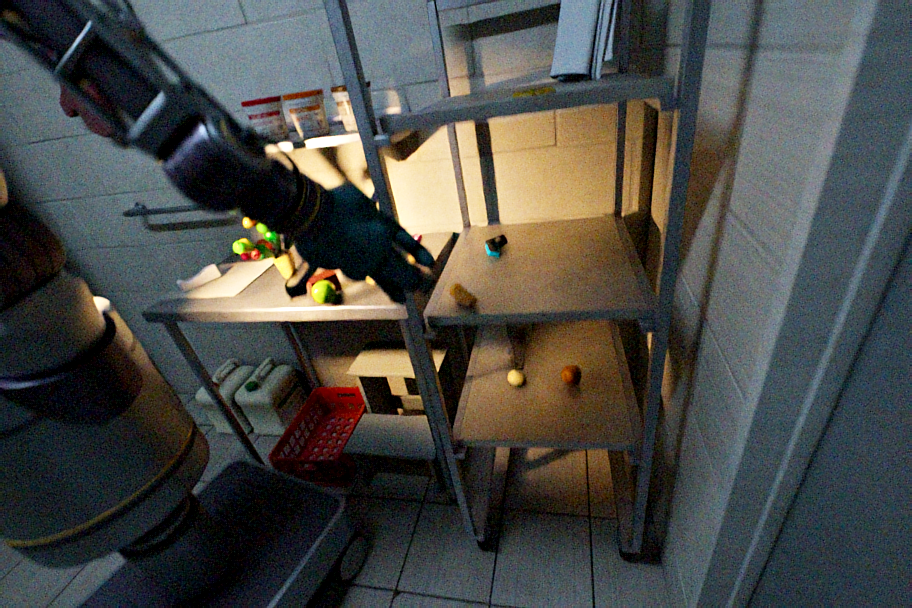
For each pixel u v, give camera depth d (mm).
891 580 443
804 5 436
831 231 430
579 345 1339
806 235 437
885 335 444
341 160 1391
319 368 1972
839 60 382
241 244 1127
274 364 1934
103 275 1894
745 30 579
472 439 1043
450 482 1442
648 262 1338
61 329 633
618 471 1352
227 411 1467
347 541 1252
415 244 654
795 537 636
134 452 789
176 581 1001
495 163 1306
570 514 1404
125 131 381
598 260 1003
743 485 655
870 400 469
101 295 1969
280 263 1246
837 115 383
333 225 512
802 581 619
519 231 1236
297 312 1110
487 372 1288
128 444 779
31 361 616
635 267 953
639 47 1080
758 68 542
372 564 1352
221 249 1689
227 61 1285
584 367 1246
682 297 935
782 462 610
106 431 745
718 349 715
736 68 613
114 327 734
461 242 1233
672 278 698
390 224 649
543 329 1443
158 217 1659
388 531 1441
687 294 894
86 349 672
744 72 586
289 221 474
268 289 1236
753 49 559
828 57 398
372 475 1638
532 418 1103
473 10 1099
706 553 797
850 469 506
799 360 517
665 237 664
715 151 707
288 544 1151
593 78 952
